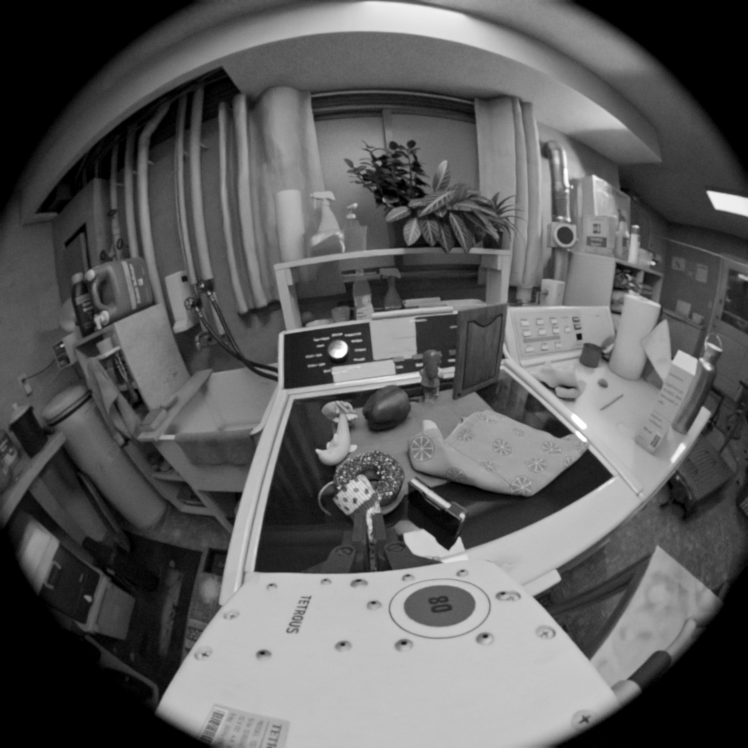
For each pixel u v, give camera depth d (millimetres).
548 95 448
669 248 1796
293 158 726
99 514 641
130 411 585
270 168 714
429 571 65
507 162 754
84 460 566
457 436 401
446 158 872
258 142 651
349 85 573
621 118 351
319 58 364
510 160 739
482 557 220
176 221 758
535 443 368
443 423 454
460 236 739
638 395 474
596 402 492
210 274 863
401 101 666
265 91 465
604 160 790
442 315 710
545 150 773
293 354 644
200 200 696
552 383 555
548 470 294
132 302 599
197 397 954
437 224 707
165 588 580
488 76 448
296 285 971
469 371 501
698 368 246
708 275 1165
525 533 234
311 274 991
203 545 905
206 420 991
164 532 901
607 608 401
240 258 892
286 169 731
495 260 858
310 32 221
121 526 802
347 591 55
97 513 629
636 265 743
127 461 862
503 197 856
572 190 922
